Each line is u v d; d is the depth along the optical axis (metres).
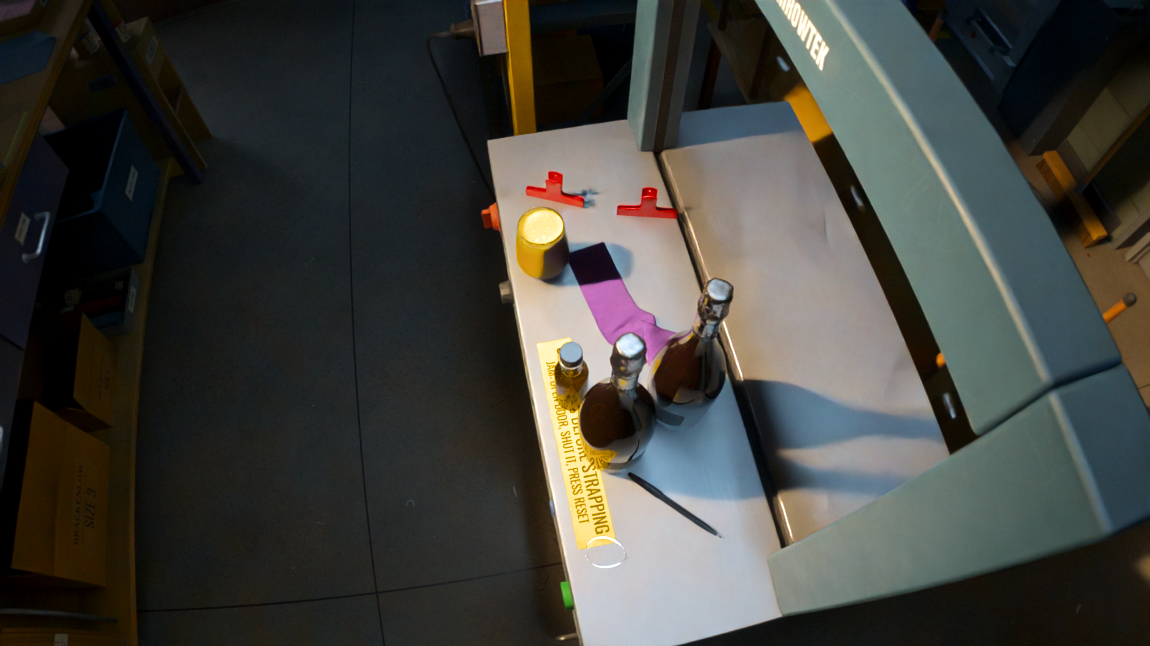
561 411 0.918
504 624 1.490
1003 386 0.333
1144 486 0.266
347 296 1.919
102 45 1.673
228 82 2.397
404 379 1.795
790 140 1.165
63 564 1.183
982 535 0.363
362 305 1.905
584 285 1.012
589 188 1.105
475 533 1.597
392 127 2.246
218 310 1.894
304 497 1.629
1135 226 1.906
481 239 2.016
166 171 1.952
